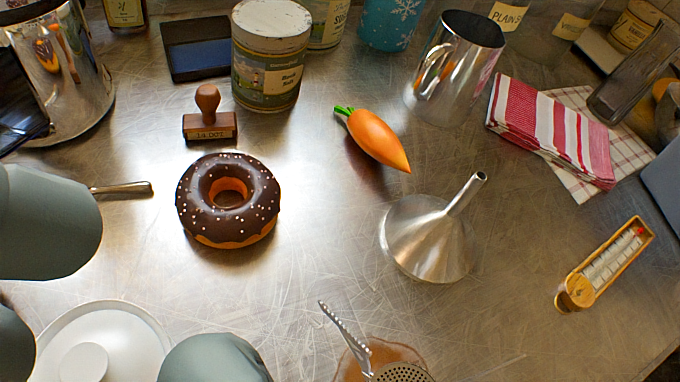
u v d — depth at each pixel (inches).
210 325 11.83
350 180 16.89
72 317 8.77
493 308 14.62
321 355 12.12
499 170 19.65
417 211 14.96
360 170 17.37
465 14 18.90
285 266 13.76
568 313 14.79
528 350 13.79
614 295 16.40
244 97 17.51
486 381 12.71
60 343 8.05
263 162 16.37
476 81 18.22
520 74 26.76
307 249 14.39
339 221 15.48
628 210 20.54
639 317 15.94
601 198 20.51
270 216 13.38
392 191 17.07
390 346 12.83
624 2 39.83
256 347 11.78
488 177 19.11
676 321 16.30
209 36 20.75
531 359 13.58
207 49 19.33
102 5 19.20
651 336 15.42
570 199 19.73
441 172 18.51
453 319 13.97
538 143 20.67
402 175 17.79
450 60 17.55
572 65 30.66
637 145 25.39
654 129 28.01
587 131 23.49
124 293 11.66
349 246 14.89
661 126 25.29
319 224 15.18
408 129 19.84
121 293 11.63
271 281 13.29
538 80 27.00
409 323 13.50
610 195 20.92
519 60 28.17
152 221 13.48
